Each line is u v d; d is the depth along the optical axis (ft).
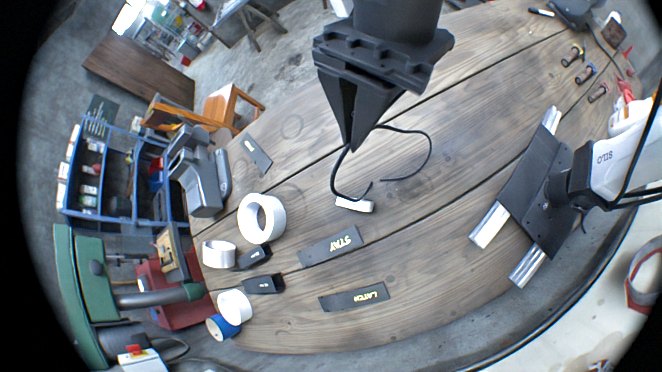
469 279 0.879
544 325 0.289
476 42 1.197
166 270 1.681
